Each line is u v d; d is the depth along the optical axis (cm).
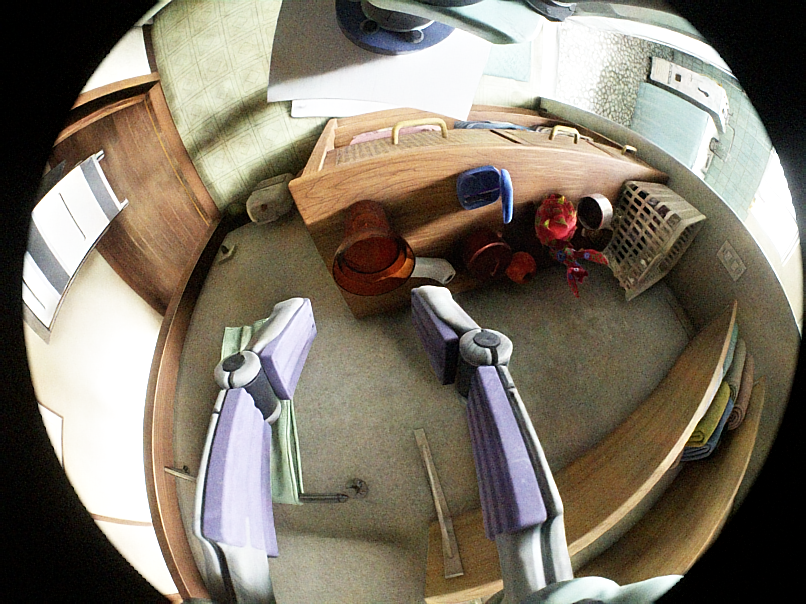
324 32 13.7
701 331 28.1
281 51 13.9
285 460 25.2
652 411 21.5
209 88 34.8
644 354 36.1
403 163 25.3
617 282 50.2
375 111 69.5
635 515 13.4
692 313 35.5
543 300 49.6
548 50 48.3
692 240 30.3
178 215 69.9
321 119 68.9
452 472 30.6
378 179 26.3
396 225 33.1
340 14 10.4
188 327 53.8
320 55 16.8
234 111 49.6
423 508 26.8
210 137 52.4
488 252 35.3
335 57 17.8
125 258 61.1
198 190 67.5
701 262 29.2
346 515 25.9
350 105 66.8
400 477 30.7
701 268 29.6
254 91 47.1
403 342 46.8
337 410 38.8
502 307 49.6
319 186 24.6
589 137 58.8
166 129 35.2
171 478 20.9
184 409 36.2
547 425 33.0
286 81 18.4
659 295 45.0
